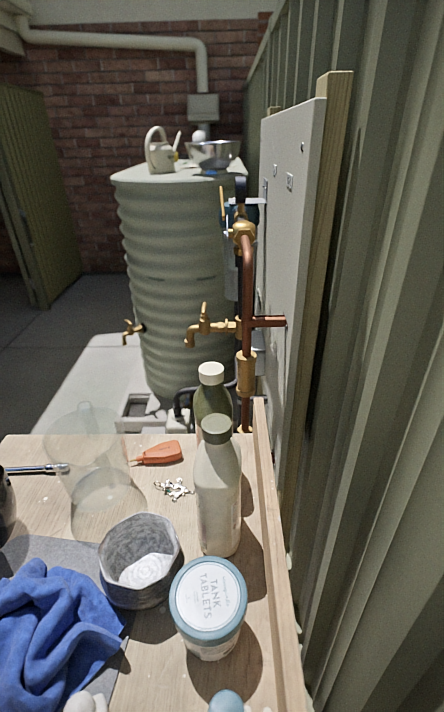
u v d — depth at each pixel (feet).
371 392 1.482
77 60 10.062
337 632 2.252
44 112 10.618
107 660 1.385
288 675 1.103
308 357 2.282
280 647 1.168
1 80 10.298
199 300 5.487
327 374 2.174
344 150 2.030
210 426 1.435
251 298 2.244
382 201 1.545
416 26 1.258
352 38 1.802
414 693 1.324
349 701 1.816
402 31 1.309
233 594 1.324
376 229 1.610
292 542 3.926
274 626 1.321
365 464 1.652
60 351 8.654
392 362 1.354
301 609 3.437
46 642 1.314
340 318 1.960
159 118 10.749
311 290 2.039
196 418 1.821
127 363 8.138
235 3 9.399
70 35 9.472
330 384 2.196
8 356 8.504
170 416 4.909
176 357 6.084
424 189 1.068
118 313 10.442
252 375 2.530
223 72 10.146
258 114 6.741
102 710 1.213
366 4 1.695
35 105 10.115
